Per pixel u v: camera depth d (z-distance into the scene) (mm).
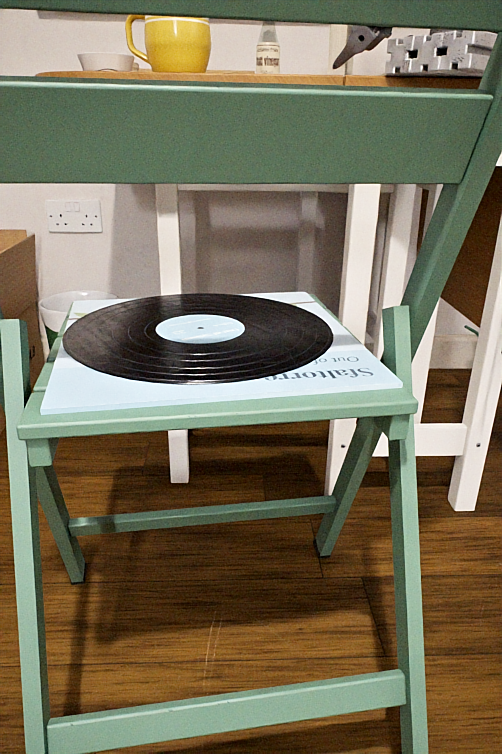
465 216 471
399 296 1012
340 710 559
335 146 415
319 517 1063
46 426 440
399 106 400
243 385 499
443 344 1711
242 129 396
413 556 559
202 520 823
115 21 1349
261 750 663
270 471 1204
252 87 378
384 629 826
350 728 689
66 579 908
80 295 1568
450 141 425
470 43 635
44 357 1673
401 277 998
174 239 953
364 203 843
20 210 1516
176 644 797
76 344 582
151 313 682
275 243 1581
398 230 964
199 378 507
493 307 924
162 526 819
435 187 940
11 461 498
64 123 375
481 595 890
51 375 513
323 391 497
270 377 516
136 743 528
